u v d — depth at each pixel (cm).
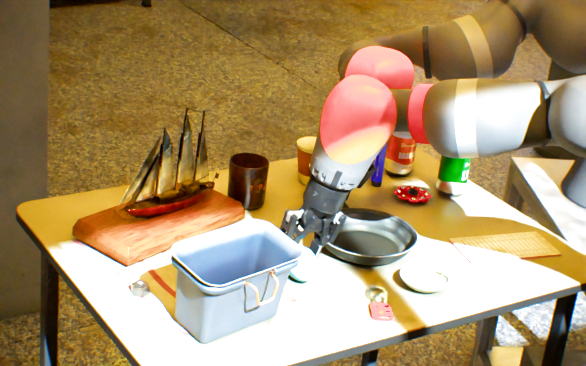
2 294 315.8
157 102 482.6
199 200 223.2
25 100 295.4
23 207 222.6
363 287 208.0
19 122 297.0
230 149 445.1
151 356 180.7
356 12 641.3
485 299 208.7
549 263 224.6
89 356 306.8
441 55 213.1
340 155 194.9
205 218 218.1
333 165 196.2
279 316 195.7
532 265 223.0
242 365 181.0
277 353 185.2
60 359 304.2
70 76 500.0
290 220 200.3
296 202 237.7
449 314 202.4
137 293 196.0
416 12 654.5
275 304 192.6
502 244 229.0
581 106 177.7
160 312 192.6
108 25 571.8
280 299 192.9
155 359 180.0
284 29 597.3
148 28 574.3
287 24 606.0
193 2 625.1
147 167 209.0
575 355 286.4
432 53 214.8
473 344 333.0
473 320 204.7
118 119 460.9
